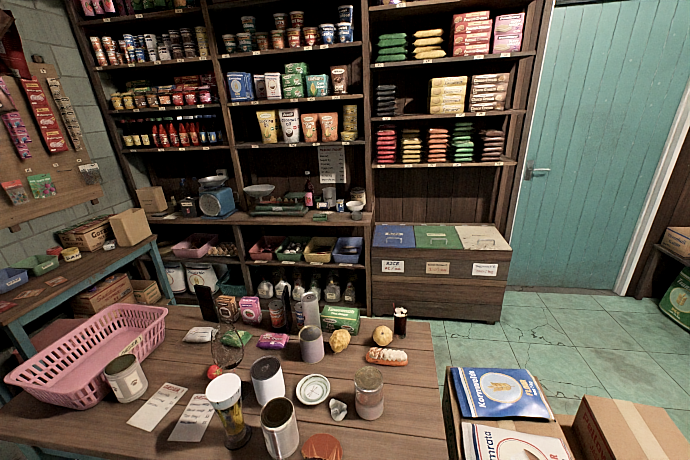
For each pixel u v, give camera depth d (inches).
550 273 97.27
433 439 28.21
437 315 85.74
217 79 76.88
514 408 35.20
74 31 79.54
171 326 45.25
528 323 84.57
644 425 31.21
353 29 76.76
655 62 71.74
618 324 82.28
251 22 75.29
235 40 74.55
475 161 75.86
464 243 77.93
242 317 44.24
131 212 82.23
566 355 73.67
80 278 63.93
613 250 91.03
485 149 73.58
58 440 30.12
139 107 84.37
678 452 28.77
